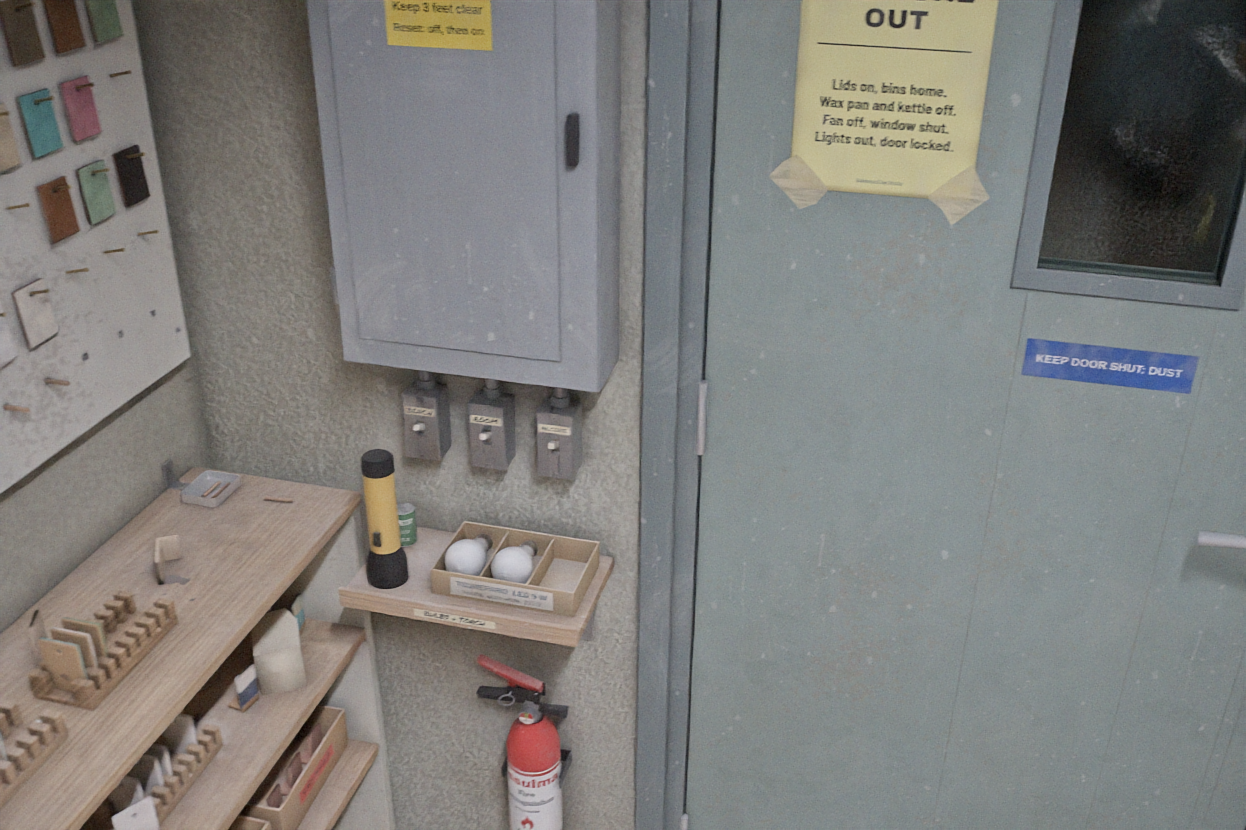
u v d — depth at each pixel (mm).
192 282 1761
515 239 1475
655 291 1562
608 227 1490
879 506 1640
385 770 2036
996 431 1547
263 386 1813
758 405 1618
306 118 1595
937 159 1411
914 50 1363
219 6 1554
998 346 1496
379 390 1761
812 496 1659
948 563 1652
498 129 1417
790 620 1762
